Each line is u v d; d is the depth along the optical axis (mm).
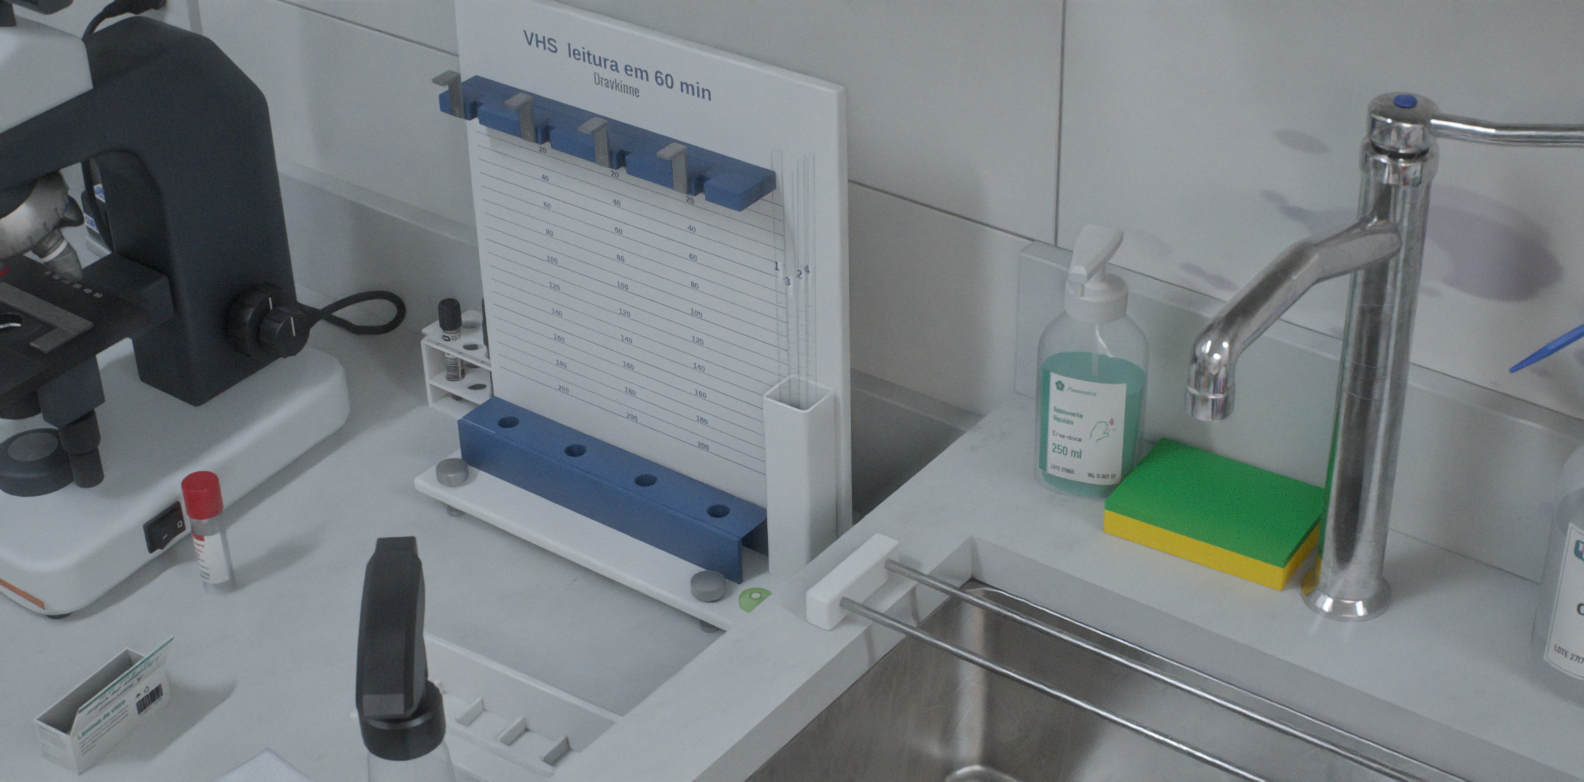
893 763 1404
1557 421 1294
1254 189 1358
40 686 1516
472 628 1557
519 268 1617
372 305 1881
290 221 1897
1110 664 1372
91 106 1520
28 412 1577
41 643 1552
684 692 1281
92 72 1533
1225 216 1379
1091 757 1417
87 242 1976
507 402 1667
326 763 1451
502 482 1647
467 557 1621
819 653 1306
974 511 1411
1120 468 1400
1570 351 1280
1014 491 1426
